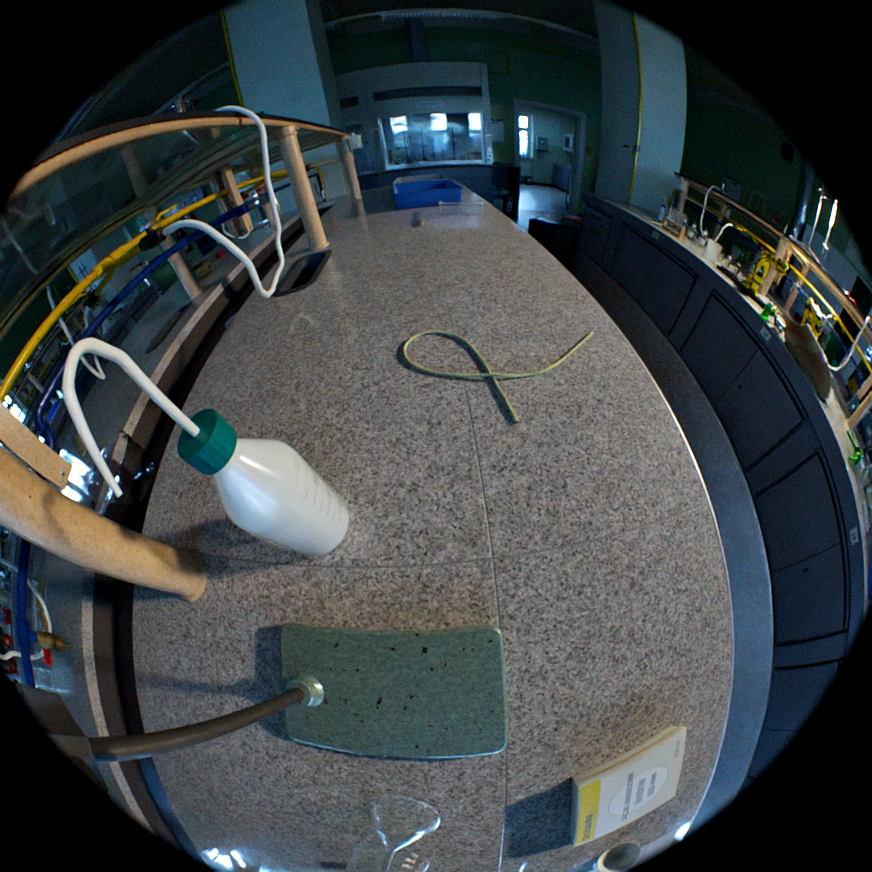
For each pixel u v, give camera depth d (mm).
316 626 199
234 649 192
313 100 788
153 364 528
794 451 374
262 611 217
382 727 144
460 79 1281
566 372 337
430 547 243
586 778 80
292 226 1255
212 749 109
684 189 772
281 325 475
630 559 207
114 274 1419
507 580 219
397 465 291
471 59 1157
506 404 314
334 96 926
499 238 619
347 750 129
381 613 214
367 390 352
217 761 98
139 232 2422
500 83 1514
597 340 368
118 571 127
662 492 235
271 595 226
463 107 1667
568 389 322
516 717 148
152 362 537
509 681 169
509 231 655
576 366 341
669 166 900
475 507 259
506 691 164
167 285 3723
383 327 422
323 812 80
